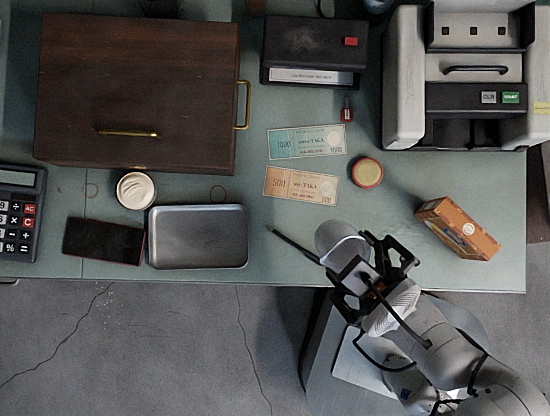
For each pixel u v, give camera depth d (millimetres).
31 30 1086
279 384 1800
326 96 1077
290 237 1064
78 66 965
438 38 945
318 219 1066
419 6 934
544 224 1573
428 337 660
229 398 1798
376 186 1068
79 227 1057
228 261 1058
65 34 968
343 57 986
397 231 1064
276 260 1062
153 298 1815
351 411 1501
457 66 915
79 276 1062
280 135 1073
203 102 961
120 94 962
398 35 935
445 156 1071
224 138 958
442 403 1155
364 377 1495
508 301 1811
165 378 1802
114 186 1070
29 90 1080
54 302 1815
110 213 1067
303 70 1069
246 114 1022
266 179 1069
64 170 1072
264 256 1062
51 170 1072
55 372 1804
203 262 1058
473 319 1512
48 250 1064
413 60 928
